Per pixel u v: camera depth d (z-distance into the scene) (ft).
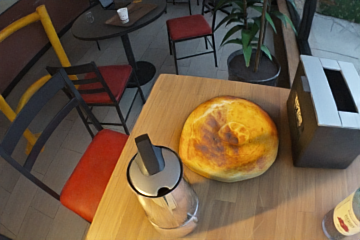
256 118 1.583
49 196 4.994
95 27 5.374
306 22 6.023
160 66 7.909
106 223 1.312
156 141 1.700
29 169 2.033
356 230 0.851
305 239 1.127
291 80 5.509
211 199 1.378
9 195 4.992
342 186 1.300
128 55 6.997
